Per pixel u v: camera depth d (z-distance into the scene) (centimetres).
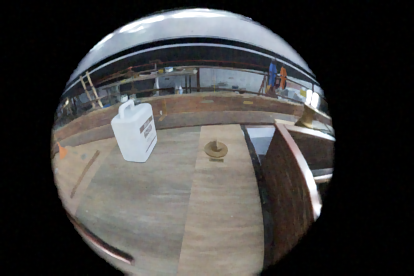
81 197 39.0
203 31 304.0
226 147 63.8
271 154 46.1
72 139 78.4
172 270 23.0
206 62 475.7
